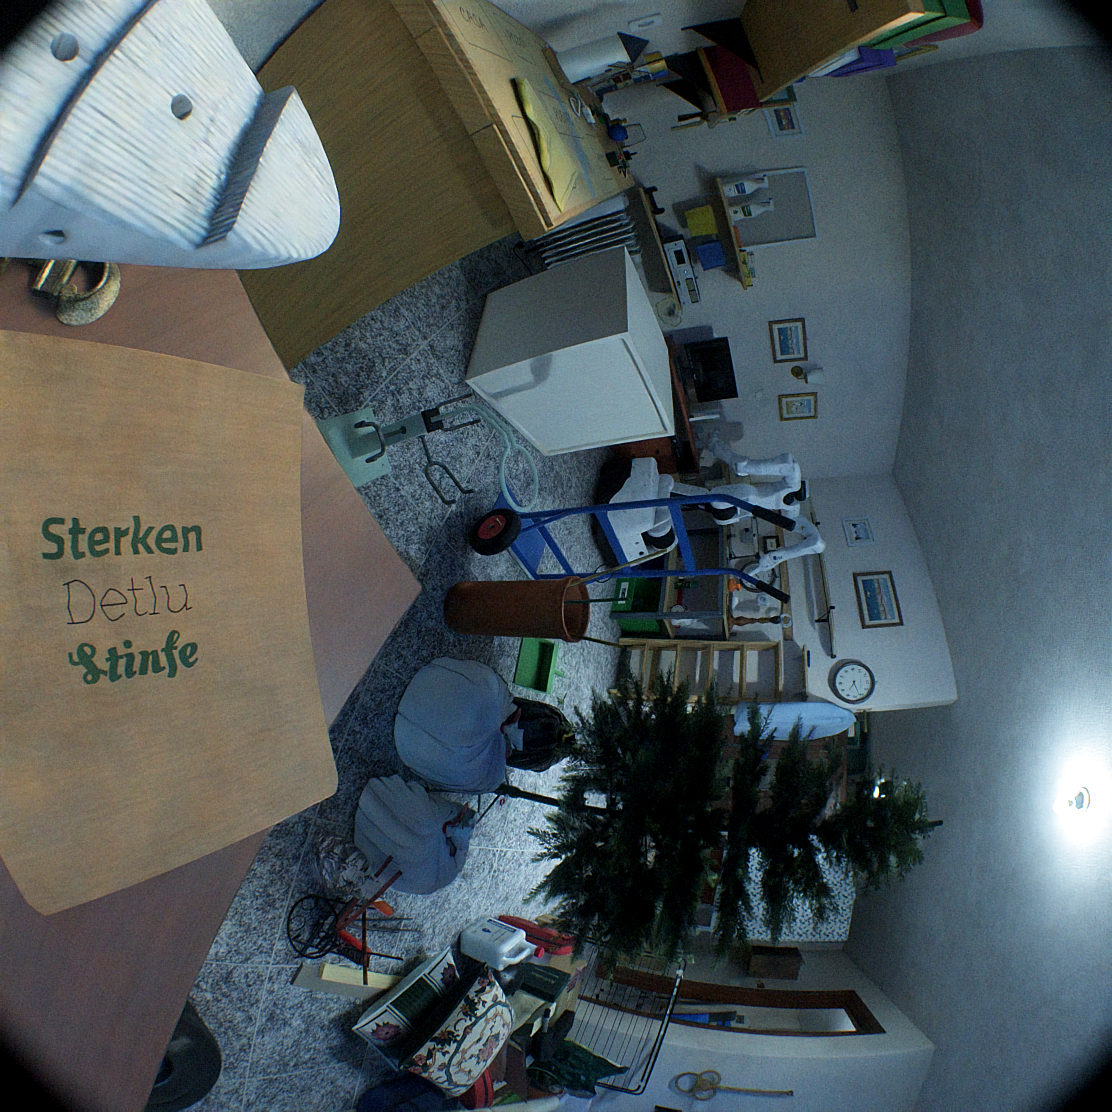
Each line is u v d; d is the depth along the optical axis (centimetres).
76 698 7.0
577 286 132.4
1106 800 34.5
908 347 194.4
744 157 143.5
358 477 100.4
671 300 229.9
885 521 255.2
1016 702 103.0
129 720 8.7
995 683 123.6
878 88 78.5
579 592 124.8
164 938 6.5
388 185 33.0
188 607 11.8
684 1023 128.3
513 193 32.3
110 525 8.9
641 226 194.9
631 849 75.1
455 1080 52.1
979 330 110.0
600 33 43.7
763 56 41.6
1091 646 59.7
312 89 21.5
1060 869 42.1
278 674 15.2
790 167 139.0
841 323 203.1
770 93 52.0
